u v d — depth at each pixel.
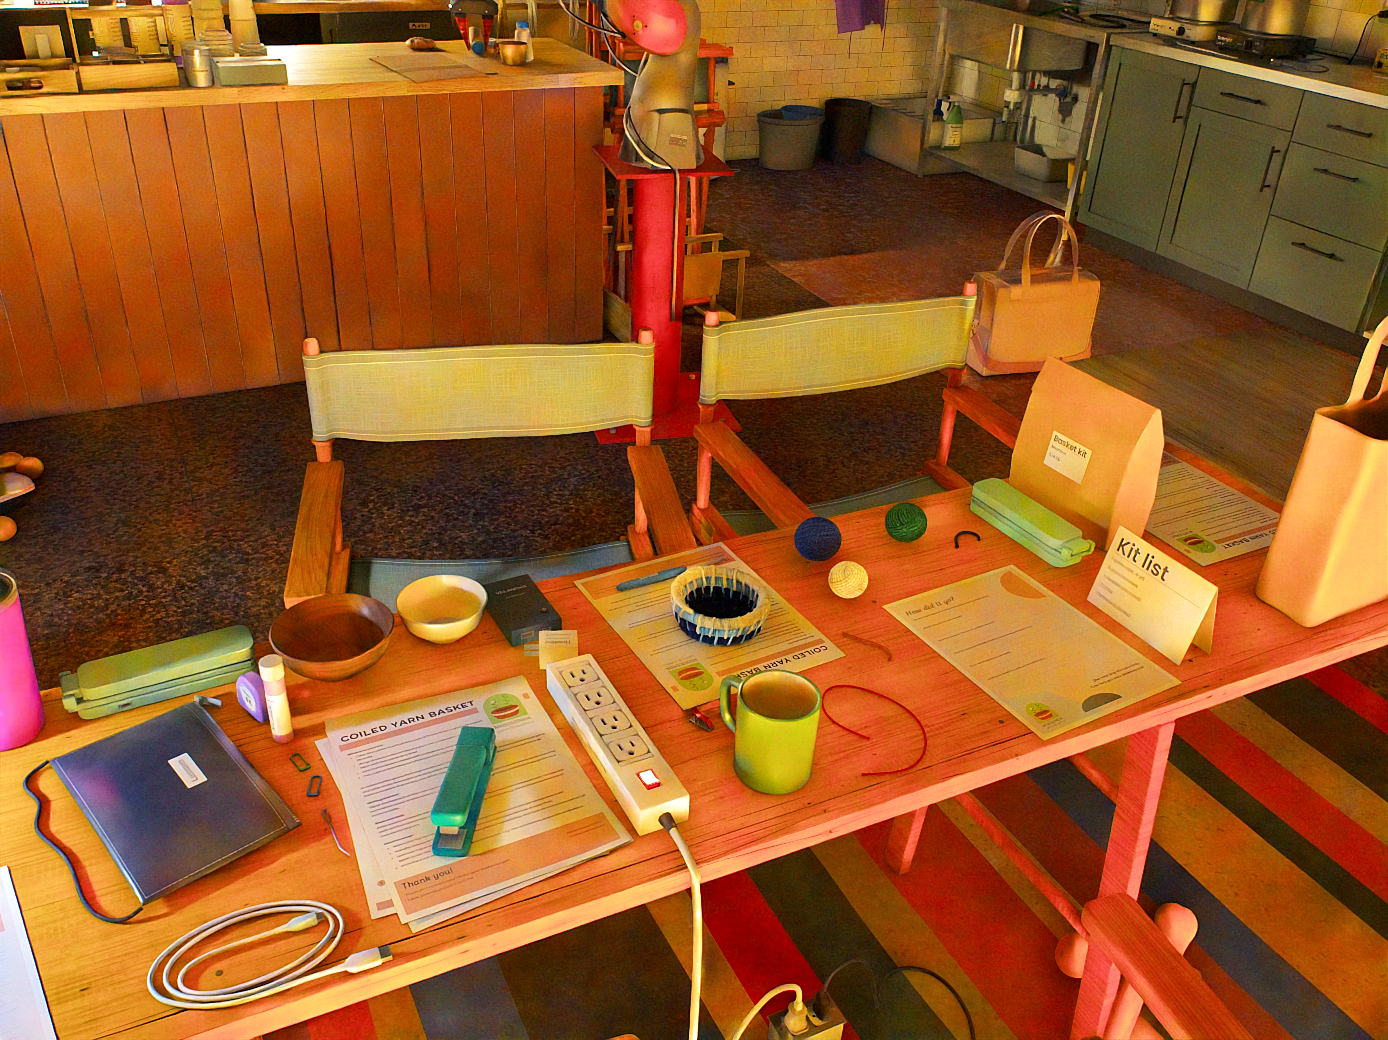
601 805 1.142
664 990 1.861
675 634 1.390
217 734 1.181
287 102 3.362
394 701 1.265
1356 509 1.367
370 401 1.917
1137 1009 1.190
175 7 3.345
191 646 1.268
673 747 1.221
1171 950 1.158
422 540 2.979
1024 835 2.184
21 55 3.289
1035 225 3.861
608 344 1.954
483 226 3.791
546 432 2.010
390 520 3.056
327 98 3.297
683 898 2.022
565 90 3.698
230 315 3.575
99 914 1.001
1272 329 2.425
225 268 3.504
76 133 3.168
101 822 1.078
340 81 3.316
